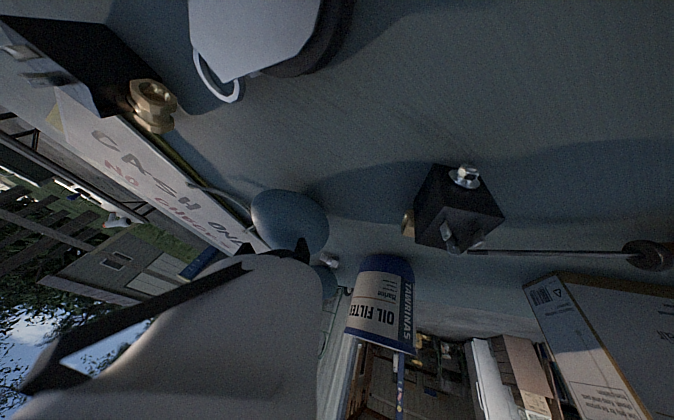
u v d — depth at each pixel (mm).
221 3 51
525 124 68
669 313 97
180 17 73
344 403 1977
